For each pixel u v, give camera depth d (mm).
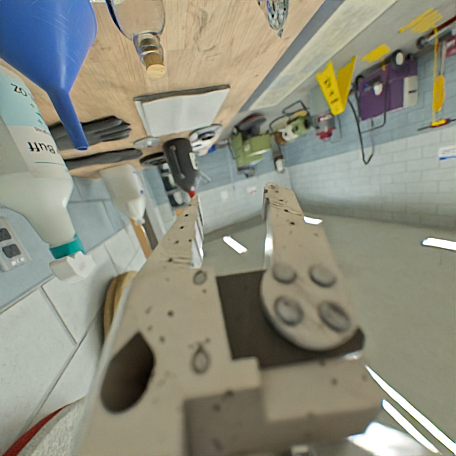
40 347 367
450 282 1933
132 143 550
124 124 394
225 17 214
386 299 1943
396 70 2437
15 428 285
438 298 1794
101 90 280
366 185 3795
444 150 2609
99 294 634
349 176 4082
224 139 4177
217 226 5552
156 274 54
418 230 3073
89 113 332
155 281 52
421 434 859
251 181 5632
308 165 5116
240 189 5567
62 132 344
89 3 153
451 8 1769
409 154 2988
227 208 5548
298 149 5280
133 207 821
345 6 1368
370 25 1682
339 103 2328
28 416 307
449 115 2466
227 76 337
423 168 2882
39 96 256
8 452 243
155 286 51
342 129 3892
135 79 276
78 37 154
